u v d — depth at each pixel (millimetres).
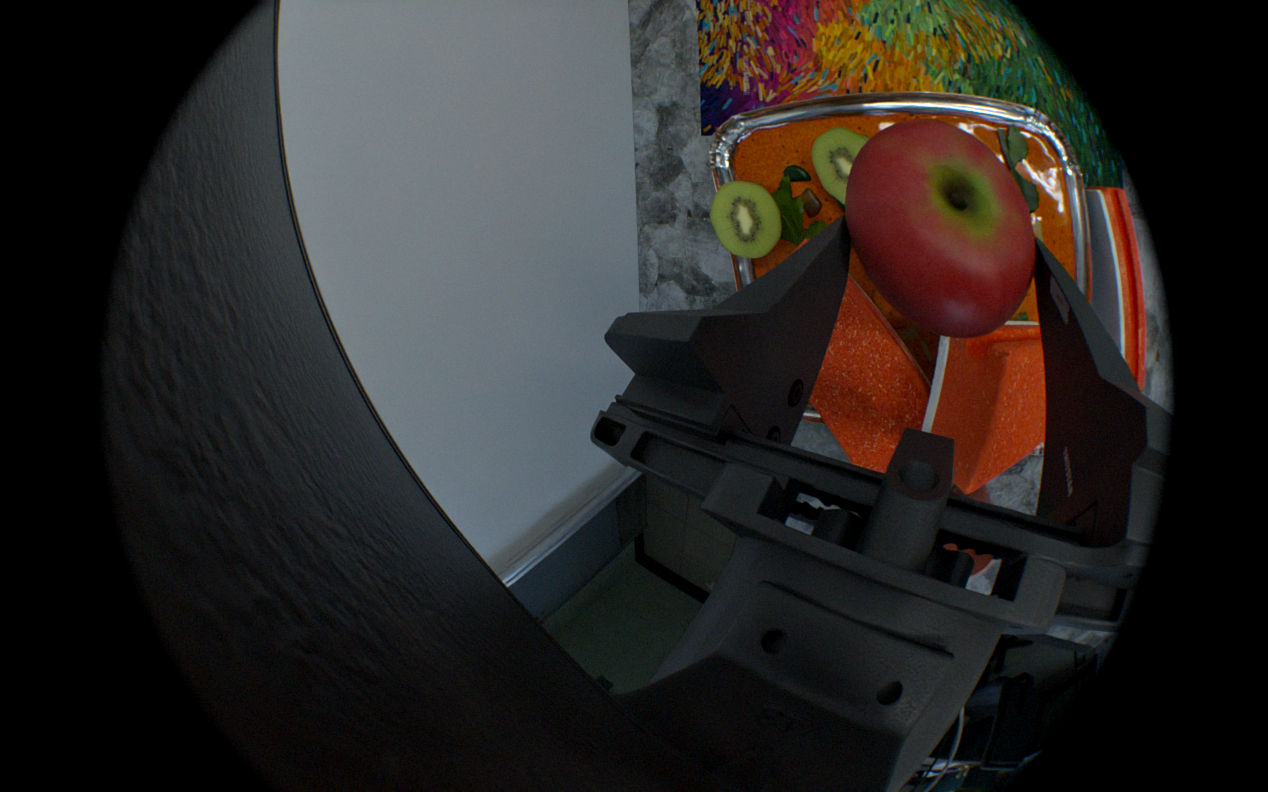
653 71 277
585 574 1971
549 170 280
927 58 110
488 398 321
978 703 518
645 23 242
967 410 110
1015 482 199
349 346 201
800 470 66
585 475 479
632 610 2236
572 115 269
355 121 134
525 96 226
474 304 277
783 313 83
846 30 142
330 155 133
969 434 109
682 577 2448
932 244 58
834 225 93
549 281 331
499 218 264
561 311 356
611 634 2078
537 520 430
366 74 118
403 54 129
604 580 2294
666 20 229
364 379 218
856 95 149
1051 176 68
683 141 307
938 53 98
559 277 339
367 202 173
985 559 186
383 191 179
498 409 334
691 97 273
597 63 256
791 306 84
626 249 396
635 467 99
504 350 318
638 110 315
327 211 151
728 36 210
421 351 252
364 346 211
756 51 206
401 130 166
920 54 112
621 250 391
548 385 376
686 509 2034
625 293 422
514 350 327
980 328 62
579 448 450
